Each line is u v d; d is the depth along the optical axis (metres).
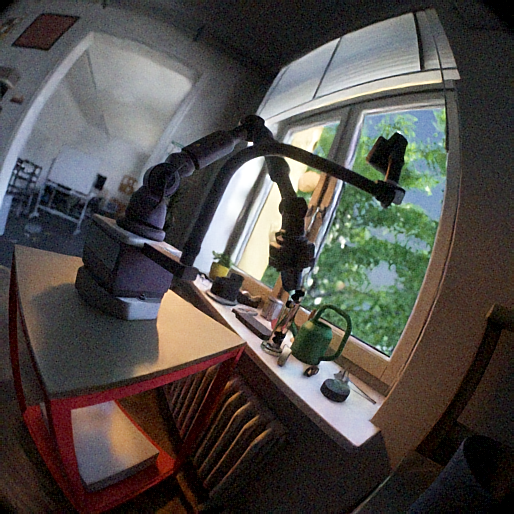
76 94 4.235
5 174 1.099
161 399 1.212
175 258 0.397
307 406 0.435
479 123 0.318
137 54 1.472
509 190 0.255
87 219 6.208
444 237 0.570
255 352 0.640
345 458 0.399
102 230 0.437
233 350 0.578
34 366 0.192
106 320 0.385
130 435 0.616
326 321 0.918
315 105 1.002
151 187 0.466
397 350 0.602
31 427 0.376
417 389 0.355
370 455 0.355
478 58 0.233
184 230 2.124
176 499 0.534
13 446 0.265
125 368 0.287
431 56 0.404
